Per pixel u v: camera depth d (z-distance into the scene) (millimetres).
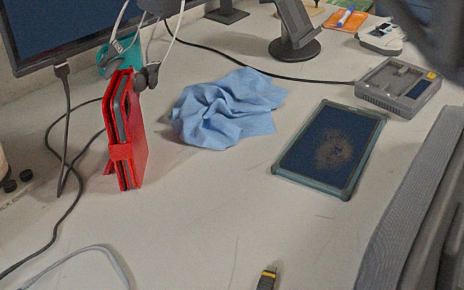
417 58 955
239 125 727
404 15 138
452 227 505
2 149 611
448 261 480
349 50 989
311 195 588
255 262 495
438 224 429
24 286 455
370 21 1145
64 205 570
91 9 595
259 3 1265
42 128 719
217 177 618
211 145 667
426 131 717
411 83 816
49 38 555
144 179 614
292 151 656
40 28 542
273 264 493
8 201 565
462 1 104
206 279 475
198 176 620
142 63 897
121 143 556
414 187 461
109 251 502
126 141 558
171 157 656
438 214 438
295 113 762
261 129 718
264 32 1077
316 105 785
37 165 638
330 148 661
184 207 568
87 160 649
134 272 483
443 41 111
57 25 560
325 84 852
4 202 561
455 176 489
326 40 1037
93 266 489
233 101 790
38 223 543
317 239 524
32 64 547
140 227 538
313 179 602
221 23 1128
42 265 490
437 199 456
